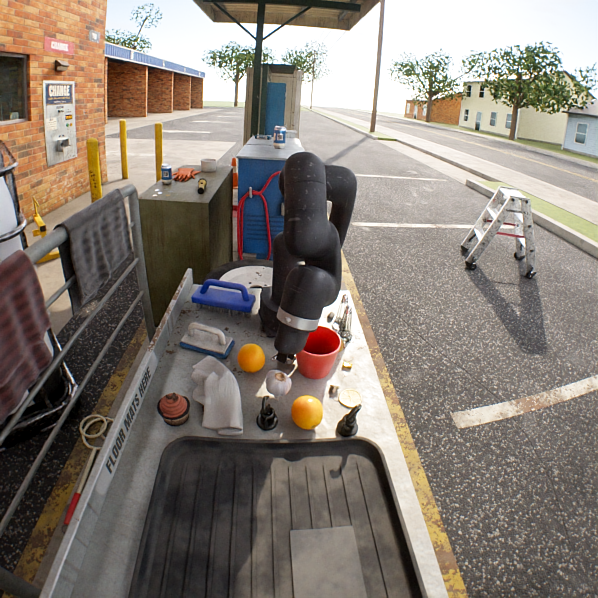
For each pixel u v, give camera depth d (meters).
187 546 0.299
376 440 0.521
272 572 0.277
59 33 3.188
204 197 1.726
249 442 0.490
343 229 0.755
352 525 0.352
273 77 4.094
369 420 0.569
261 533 0.336
